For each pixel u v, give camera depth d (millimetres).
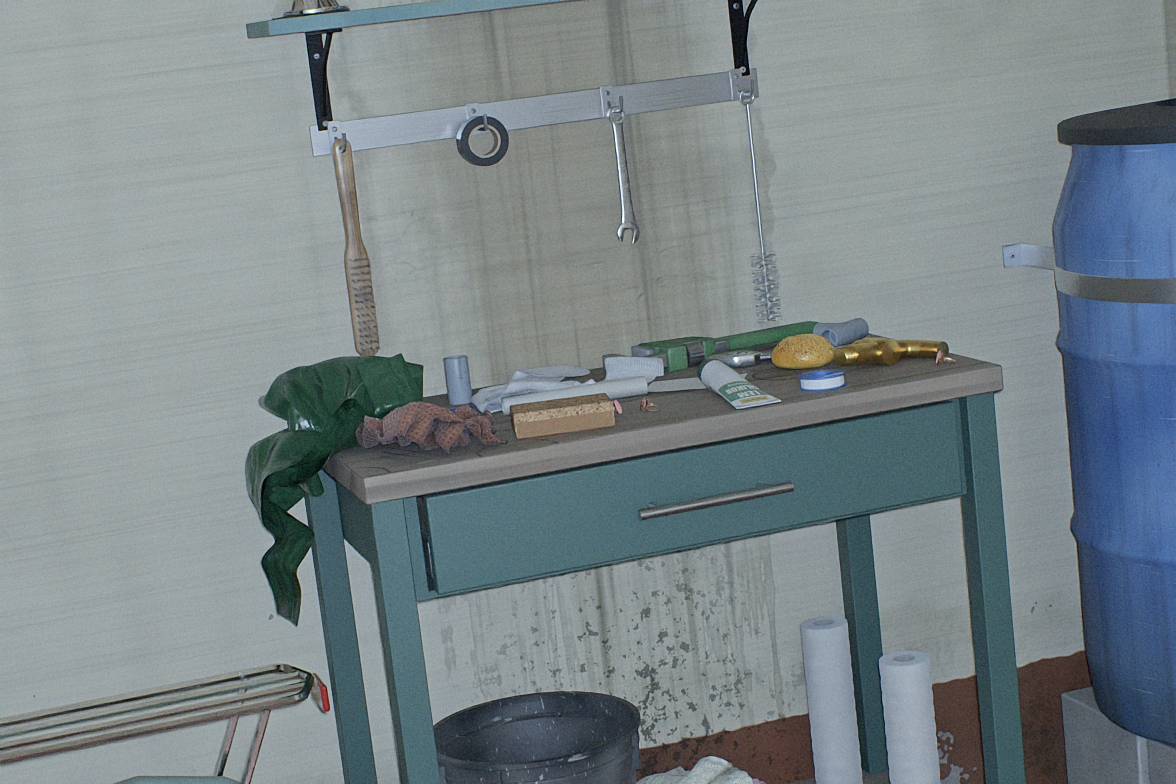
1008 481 3060
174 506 2706
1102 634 2764
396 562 2345
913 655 2654
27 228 2609
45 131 2601
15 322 2619
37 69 2589
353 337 2748
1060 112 3012
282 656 2772
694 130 2852
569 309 2831
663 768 2954
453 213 2767
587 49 2793
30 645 2673
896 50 2925
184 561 2719
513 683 2873
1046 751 3136
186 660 2735
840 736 2828
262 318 2710
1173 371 2575
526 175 2790
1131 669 2714
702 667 2953
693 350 2741
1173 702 2671
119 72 2619
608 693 2916
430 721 2380
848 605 2958
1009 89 2984
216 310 2691
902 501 2507
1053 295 3045
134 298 2659
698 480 2426
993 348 3027
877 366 2606
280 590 2505
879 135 2933
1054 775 3145
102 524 2681
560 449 2373
